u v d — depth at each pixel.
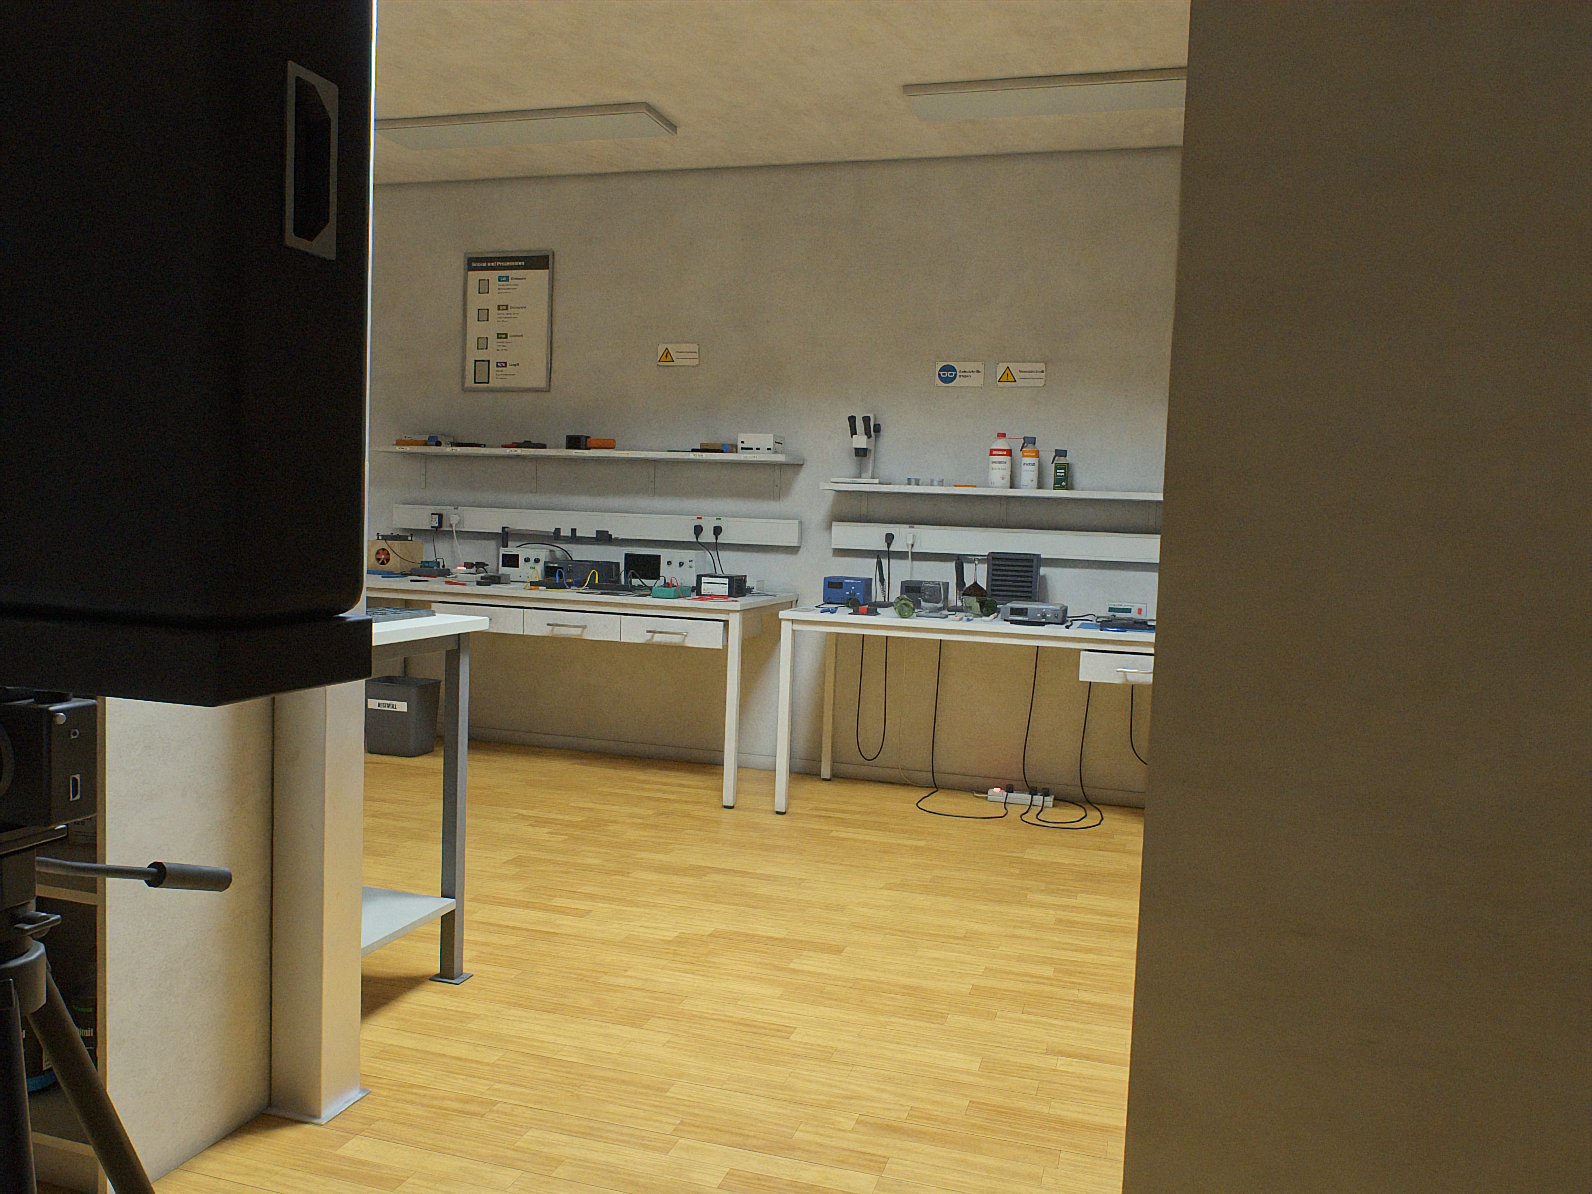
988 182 4.943
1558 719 1.153
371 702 5.328
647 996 2.801
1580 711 1.148
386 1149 2.094
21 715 0.786
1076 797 4.962
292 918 2.177
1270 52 1.196
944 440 5.050
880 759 5.200
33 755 0.785
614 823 4.332
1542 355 1.141
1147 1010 1.278
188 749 1.985
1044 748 4.997
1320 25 1.181
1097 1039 2.659
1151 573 4.840
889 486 4.842
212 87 0.103
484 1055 2.468
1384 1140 1.217
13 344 0.111
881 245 5.084
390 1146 2.104
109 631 0.109
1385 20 1.165
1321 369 1.197
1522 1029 1.176
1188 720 1.251
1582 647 1.144
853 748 5.232
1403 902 1.201
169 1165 1.993
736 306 5.281
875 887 3.698
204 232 0.104
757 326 5.258
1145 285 4.789
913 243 5.045
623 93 4.368
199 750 2.008
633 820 4.384
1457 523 1.170
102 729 1.828
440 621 2.705
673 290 5.361
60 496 0.110
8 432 0.111
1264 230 1.206
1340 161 1.183
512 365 5.600
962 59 3.923
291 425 0.113
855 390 5.148
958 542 4.994
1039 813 4.728
